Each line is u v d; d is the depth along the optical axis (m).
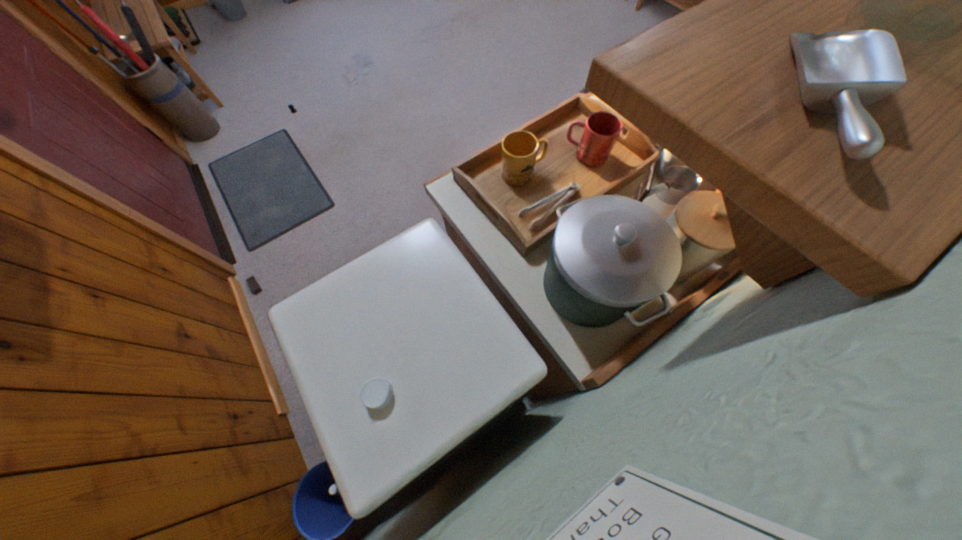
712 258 0.524
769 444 0.119
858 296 0.163
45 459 0.601
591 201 0.514
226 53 2.538
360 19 2.694
